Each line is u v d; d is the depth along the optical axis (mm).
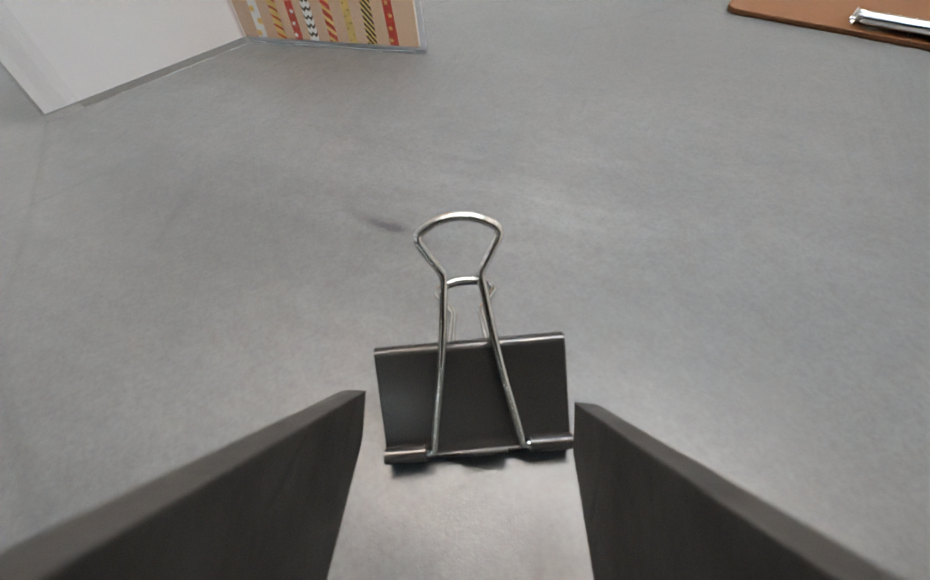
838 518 115
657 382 141
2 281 189
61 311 177
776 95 234
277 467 51
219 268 185
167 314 172
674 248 174
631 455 61
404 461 124
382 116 248
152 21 277
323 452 68
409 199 203
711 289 161
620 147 216
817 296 156
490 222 114
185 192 218
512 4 330
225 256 189
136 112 270
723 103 233
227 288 178
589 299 162
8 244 204
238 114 260
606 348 150
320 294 173
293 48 310
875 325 148
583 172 206
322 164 224
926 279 158
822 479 121
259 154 234
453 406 126
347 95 265
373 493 126
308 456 61
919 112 217
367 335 159
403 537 119
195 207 210
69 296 181
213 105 269
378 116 248
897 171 192
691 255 172
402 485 127
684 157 208
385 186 210
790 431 129
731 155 207
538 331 156
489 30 306
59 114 275
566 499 122
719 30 283
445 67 278
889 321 148
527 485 125
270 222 200
